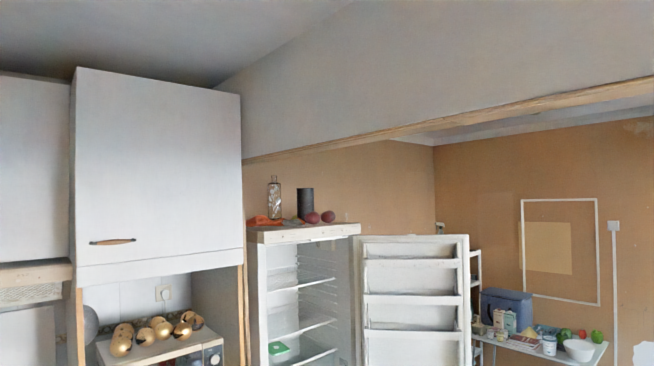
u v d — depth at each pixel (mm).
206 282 1738
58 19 1034
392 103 903
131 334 1399
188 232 1326
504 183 3044
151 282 1769
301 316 2207
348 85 1026
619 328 2400
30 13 988
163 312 1800
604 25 560
